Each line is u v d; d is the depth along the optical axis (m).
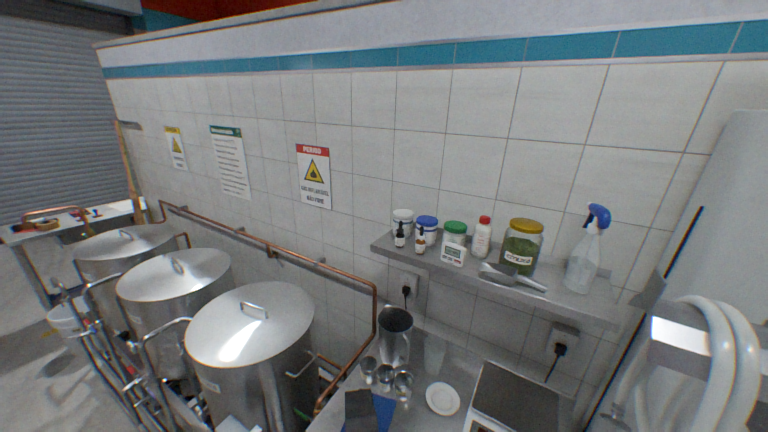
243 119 1.474
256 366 1.017
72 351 2.146
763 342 0.349
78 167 4.178
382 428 0.930
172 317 1.353
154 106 1.915
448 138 0.951
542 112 0.791
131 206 2.665
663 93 0.658
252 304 1.197
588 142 0.760
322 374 1.575
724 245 0.518
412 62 0.932
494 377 1.004
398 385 1.062
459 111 0.905
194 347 1.050
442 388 1.058
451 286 1.138
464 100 0.887
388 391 1.049
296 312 1.233
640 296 0.454
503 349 1.107
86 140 4.193
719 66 0.602
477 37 0.812
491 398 0.932
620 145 0.728
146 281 1.404
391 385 1.042
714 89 0.616
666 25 0.621
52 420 1.733
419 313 1.275
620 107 0.704
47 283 2.972
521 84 0.796
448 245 0.872
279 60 1.221
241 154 1.575
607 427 0.796
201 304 1.416
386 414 0.972
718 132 0.633
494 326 1.095
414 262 0.921
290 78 1.222
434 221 0.969
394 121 1.034
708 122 0.636
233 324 1.150
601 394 0.897
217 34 1.369
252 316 1.194
